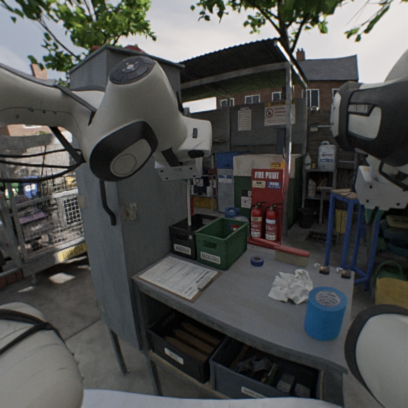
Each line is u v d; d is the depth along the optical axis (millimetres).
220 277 967
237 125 4819
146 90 306
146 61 309
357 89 248
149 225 1074
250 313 756
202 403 530
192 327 1190
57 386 223
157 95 321
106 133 315
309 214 3641
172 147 403
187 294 863
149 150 357
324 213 4214
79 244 2491
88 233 1117
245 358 1011
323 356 546
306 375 850
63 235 2570
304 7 3451
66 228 2680
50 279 2503
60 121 355
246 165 3910
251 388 736
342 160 3792
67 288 2358
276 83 4029
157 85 314
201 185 5184
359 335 270
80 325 1819
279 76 3684
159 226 1130
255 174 3211
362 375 267
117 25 4789
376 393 260
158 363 1049
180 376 964
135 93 301
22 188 5218
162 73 324
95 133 316
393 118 150
